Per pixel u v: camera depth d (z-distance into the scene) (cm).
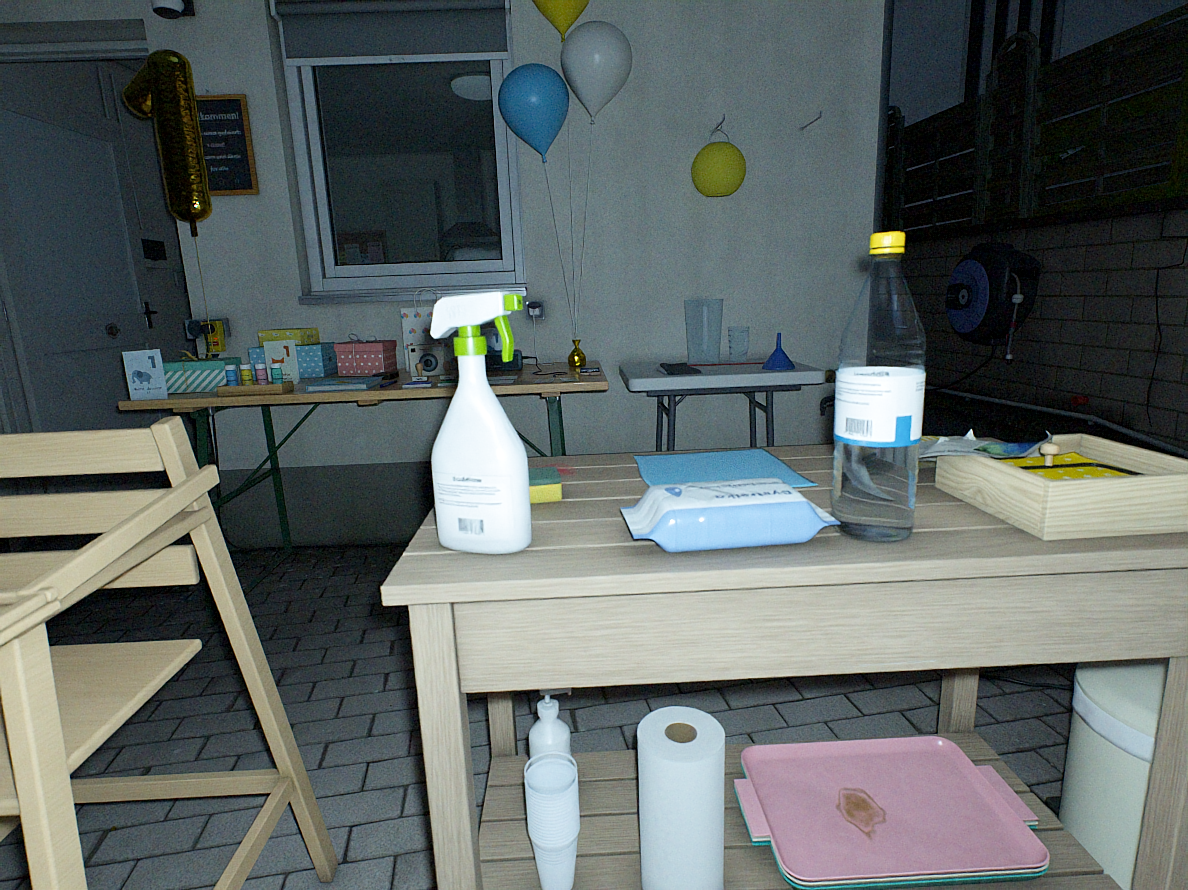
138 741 161.9
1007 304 397.6
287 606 232.4
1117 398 351.3
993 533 70.2
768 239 265.8
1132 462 78.4
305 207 267.7
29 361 299.0
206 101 249.0
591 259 265.5
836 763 108.5
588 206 261.2
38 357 303.9
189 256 261.0
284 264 262.6
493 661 67.9
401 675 186.0
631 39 248.9
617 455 110.4
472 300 65.5
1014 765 142.5
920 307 545.0
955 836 93.4
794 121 256.7
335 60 253.5
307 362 245.3
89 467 89.9
